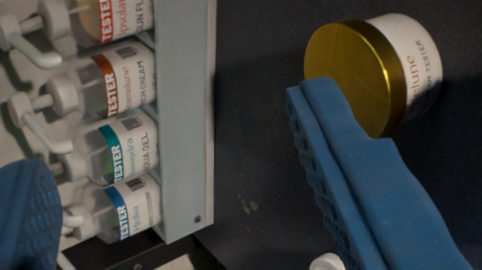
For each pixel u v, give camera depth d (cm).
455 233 40.5
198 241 72.3
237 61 51.5
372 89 34.5
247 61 50.4
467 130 36.6
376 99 34.6
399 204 10.9
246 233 60.8
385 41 33.9
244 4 47.9
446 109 37.2
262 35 47.7
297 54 45.5
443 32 35.2
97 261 66.6
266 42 47.7
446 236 10.1
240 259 63.7
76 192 64.0
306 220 52.6
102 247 68.0
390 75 33.6
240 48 50.5
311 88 14.8
